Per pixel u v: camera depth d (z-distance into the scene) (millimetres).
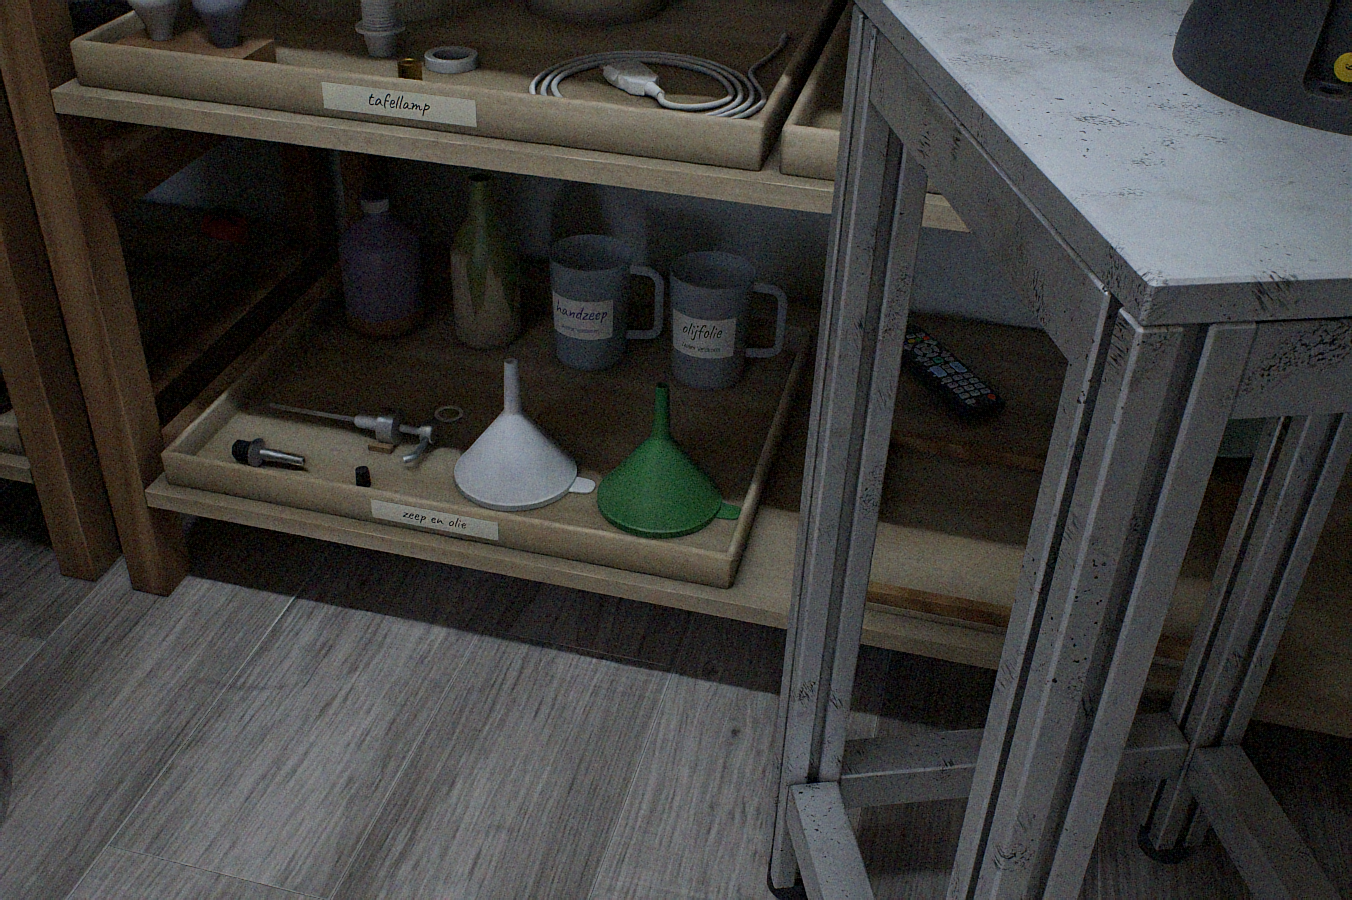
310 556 1379
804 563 880
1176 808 1043
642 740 1181
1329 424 854
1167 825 1054
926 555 1185
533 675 1244
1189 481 449
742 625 1309
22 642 1262
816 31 1099
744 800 1128
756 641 1291
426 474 1269
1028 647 517
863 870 903
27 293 1166
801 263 1592
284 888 1044
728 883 1058
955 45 585
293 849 1074
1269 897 917
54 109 1042
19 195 1136
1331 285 412
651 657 1269
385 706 1207
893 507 1242
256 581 1344
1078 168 473
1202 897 1060
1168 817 1049
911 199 715
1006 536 1211
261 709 1200
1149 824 1089
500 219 1412
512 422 1224
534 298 1531
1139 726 1021
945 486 1272
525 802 1120
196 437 1279
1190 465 445
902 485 1272
